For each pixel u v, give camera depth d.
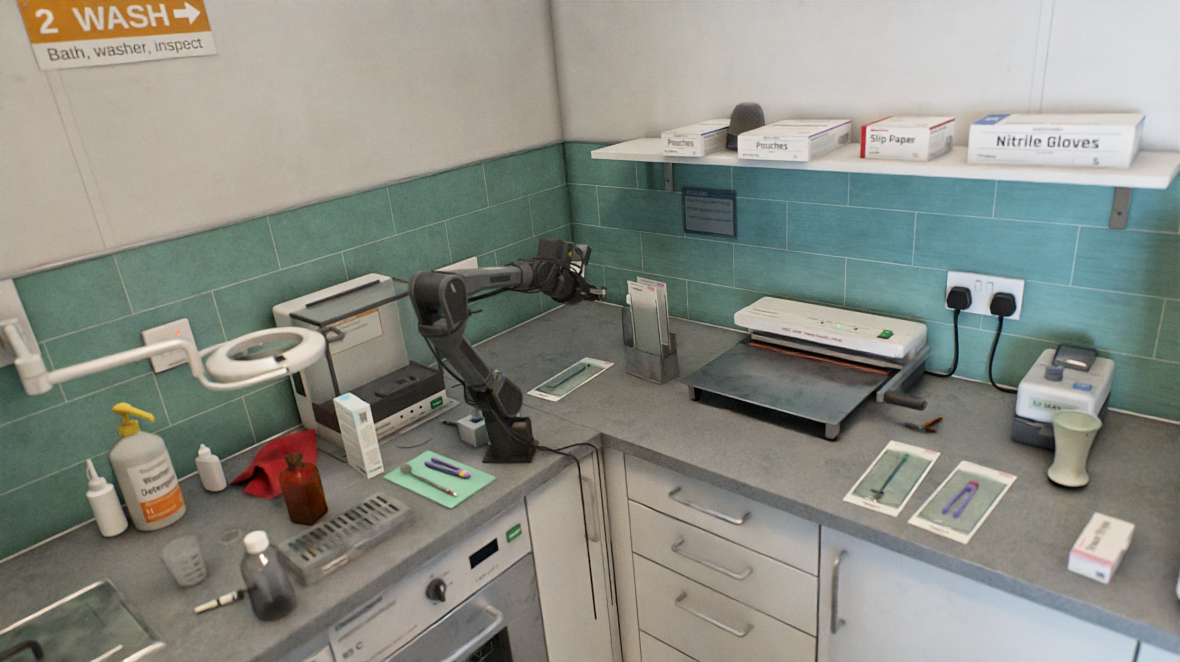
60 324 1.366
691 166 1.962
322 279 1.732
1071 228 1.445
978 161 1.354
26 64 1.267
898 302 1.720
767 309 1.815
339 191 1.731
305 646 1.179
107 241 1.402
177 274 1.498
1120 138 1.213
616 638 1.838
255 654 1.098
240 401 1.642
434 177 1.909
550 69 2.142
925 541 1.194
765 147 1.561
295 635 1.138
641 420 1.635
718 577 1.547
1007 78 1.437
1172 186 1.322
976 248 1.570
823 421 1.463
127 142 1.398
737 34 1.765
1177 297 1.372
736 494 1.437
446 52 1.875
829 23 1.619
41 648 1.138
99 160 1.370
